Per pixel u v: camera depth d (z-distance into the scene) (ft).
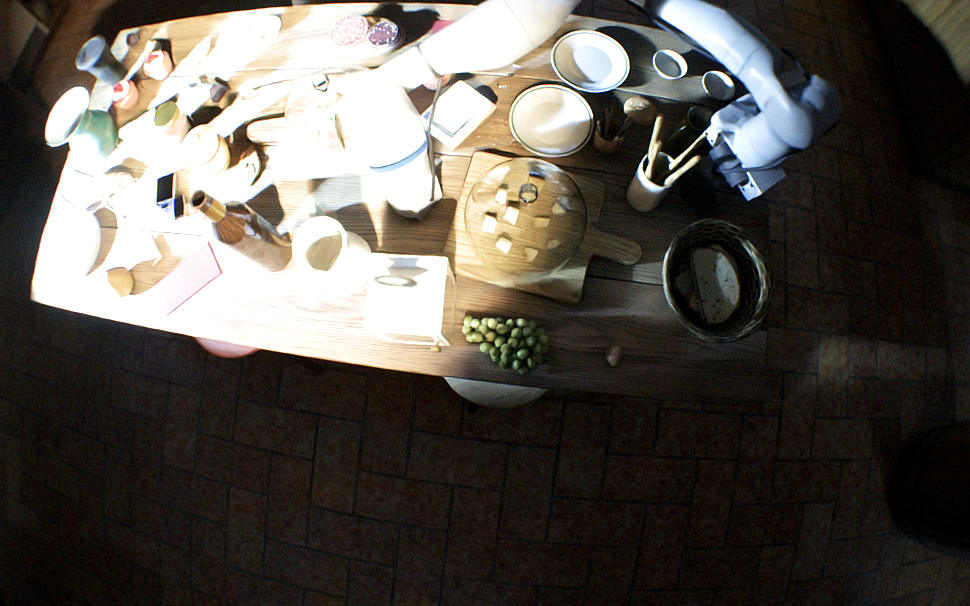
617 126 3.121
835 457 5.167
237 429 5.371
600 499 5.190
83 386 5.471
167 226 3.203
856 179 5.835
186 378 5.486
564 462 5.269
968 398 5.203
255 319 3.066
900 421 5.212
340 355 3.017
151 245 3.132
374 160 2.319
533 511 5.176
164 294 3.098
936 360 5.335
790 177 5.838
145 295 3.111
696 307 2.892
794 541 4.994
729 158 2.428
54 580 4.907
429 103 3.320
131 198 3.257
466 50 2.074
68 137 2.791
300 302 3.081
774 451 5.218
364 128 2.141
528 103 3.275
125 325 5.619
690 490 5.171
